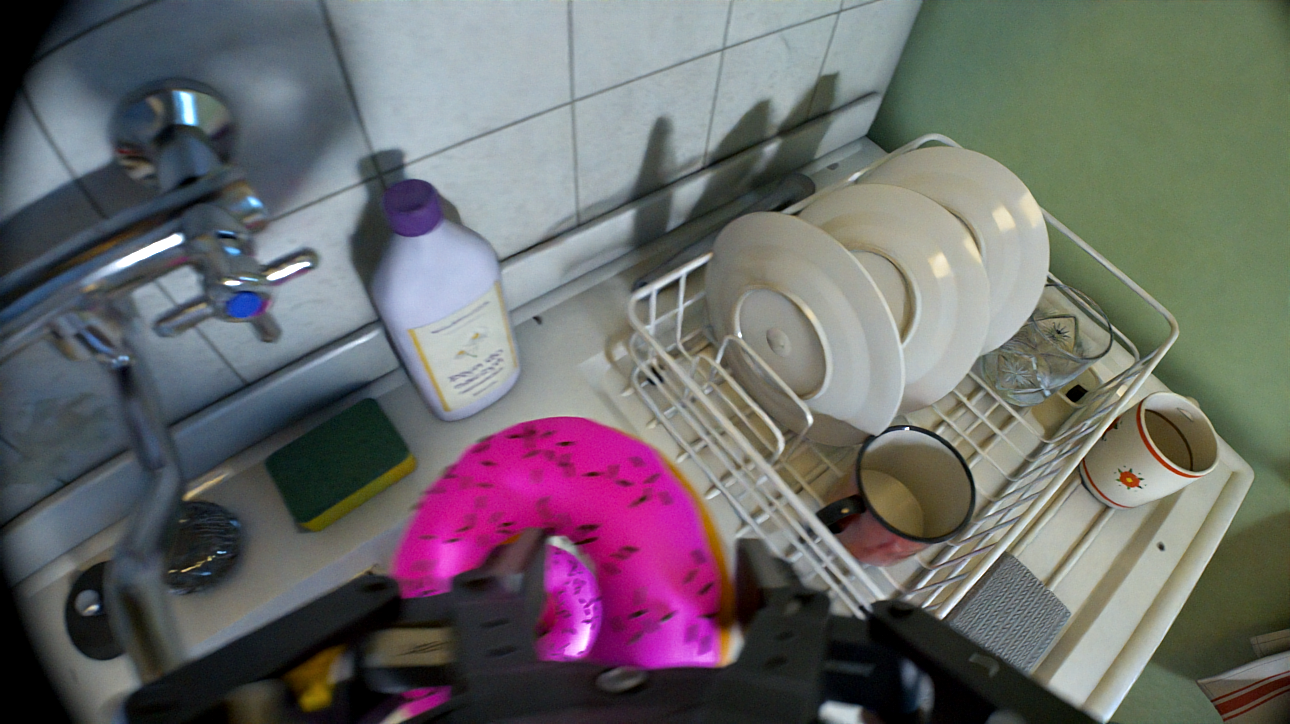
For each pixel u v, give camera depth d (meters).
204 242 0.216
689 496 0.160
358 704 0.106
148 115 0.266
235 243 0.249
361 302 0.467
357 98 0.349
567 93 0.450
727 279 0.481
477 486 0.171
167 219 0.245
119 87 0.257
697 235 0.665
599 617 0.150
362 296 0.464
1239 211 0.508
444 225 0.374
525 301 0.581
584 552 0.159
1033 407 0.600
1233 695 0.644
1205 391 0.612
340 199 0.391
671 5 0.449
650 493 0.154
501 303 0.448
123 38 0.243
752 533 0.502
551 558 0.458
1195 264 0.563
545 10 0.387
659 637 0.139
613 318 0.594
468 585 0.119
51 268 0.223
